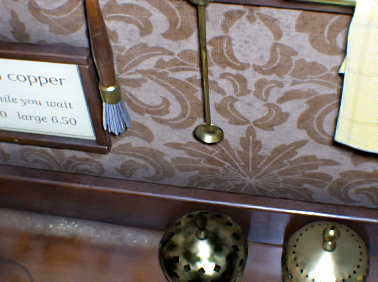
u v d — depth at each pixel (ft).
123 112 2.123
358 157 2.423
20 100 2.408
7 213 2.922
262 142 2.432
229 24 2.049
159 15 2.077
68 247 2.809
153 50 2.198
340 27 1.982
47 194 2.769
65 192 2.731
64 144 2.515
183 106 2.383
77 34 2.181
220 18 2.040
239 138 2.451
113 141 2.597
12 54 2.183
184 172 2.682
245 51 2.115
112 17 2.115
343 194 2.609
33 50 2.172
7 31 2.241
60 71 2.251
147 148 2.605
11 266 2.770
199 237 2.345
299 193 2.648
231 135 2.451
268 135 2.396
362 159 2.428
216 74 2.230
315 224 2.421
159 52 2.200
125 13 2.094
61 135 2.524
